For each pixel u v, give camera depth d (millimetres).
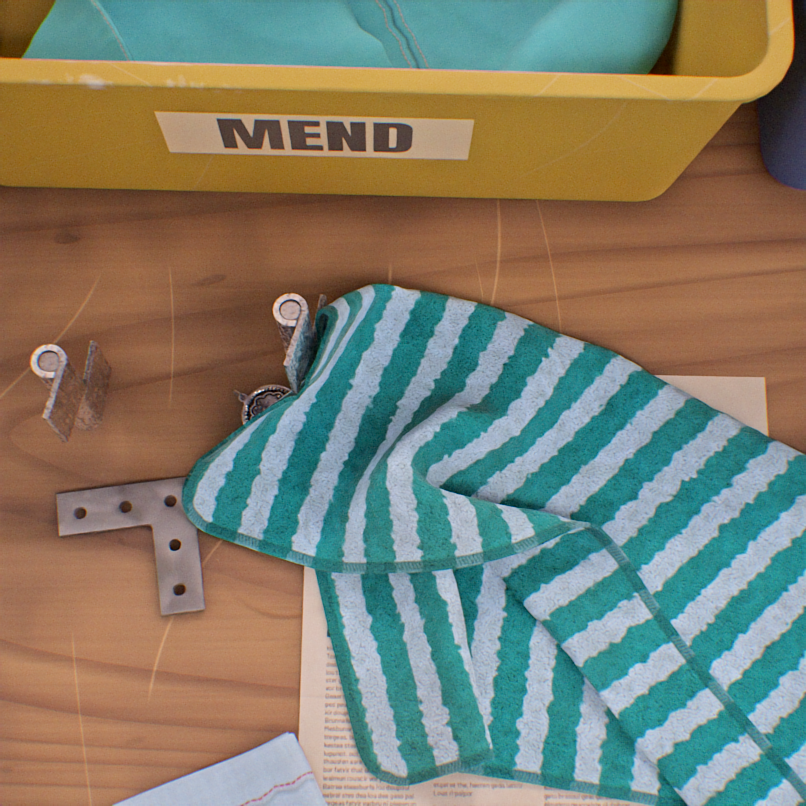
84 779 603
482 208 677
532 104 562
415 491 602
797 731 610
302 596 626
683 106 561
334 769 605
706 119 574
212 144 609
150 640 619
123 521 629
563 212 678
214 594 625
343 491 632
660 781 605
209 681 615
